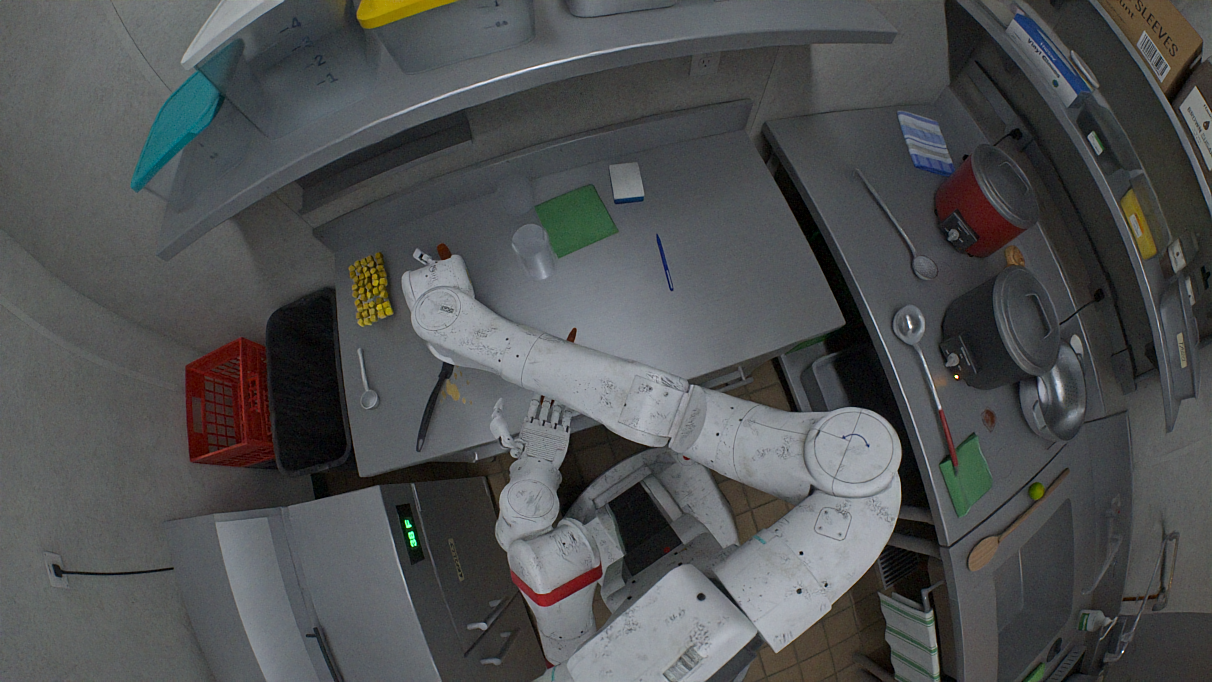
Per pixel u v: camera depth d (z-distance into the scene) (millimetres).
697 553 556
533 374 532
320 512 786
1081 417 675
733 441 442
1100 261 650
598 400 513
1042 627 679
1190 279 234
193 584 552
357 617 718
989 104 887
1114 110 404
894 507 318
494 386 858
